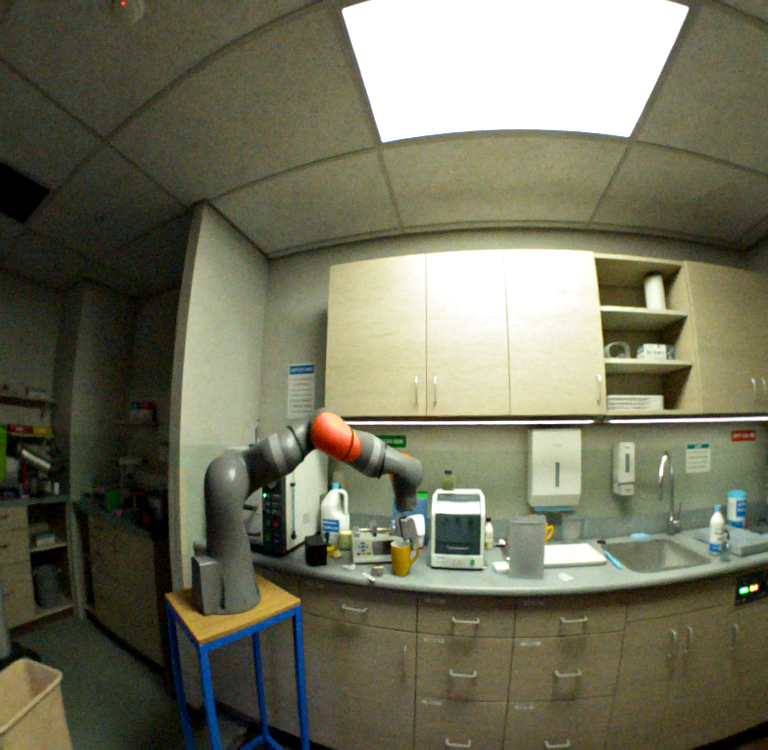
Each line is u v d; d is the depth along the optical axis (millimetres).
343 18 728
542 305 1411
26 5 322
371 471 1232
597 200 1422
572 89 882
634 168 1149
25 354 1714
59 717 676
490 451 1745
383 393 1552
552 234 1734
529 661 1081
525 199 1526
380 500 1862
